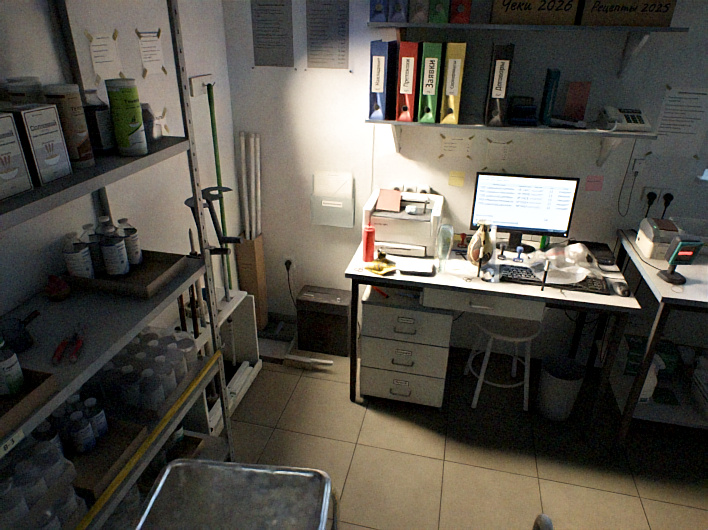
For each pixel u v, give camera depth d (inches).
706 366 91.39
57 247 62.41
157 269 65.73
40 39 56.48
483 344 114.65
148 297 58.92
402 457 86.93
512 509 77.97
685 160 88.52
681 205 91.92
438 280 83.61
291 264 115.50
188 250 93.46
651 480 83.31
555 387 91.64
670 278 75.28
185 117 60.19
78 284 60.59
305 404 98.54
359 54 93.29
